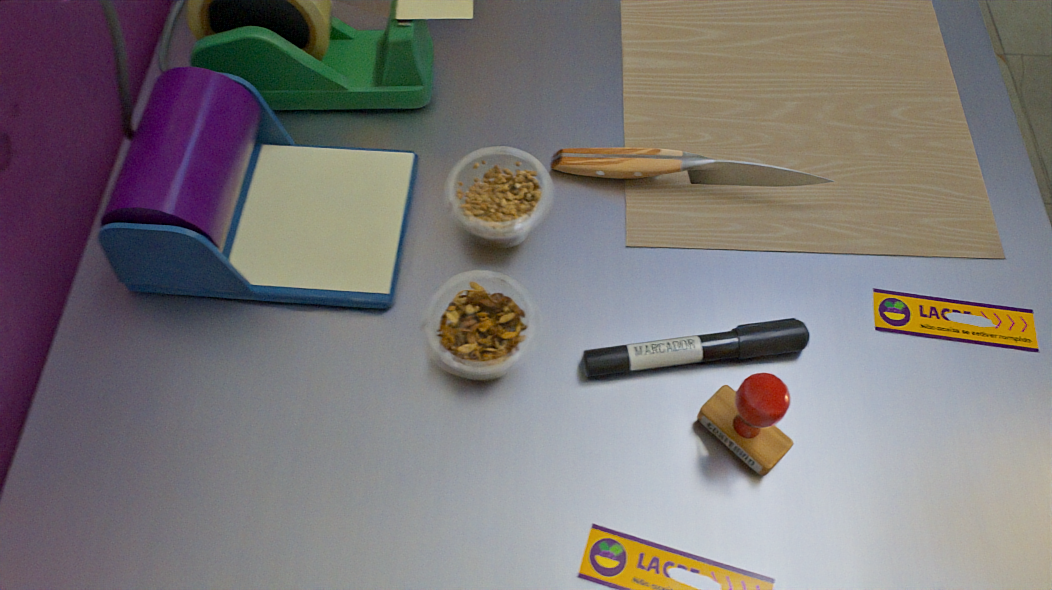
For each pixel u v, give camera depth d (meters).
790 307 0.529
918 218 0.561
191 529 0.460
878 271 0.542
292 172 0.566
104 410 0.494
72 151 0.552
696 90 0.617
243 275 0.526
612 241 0.553
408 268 0.543
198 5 0.546
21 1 0.491
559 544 0.456
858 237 0.553
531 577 0.447
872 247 0.550
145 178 0.472
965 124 0.602
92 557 0.452
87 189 0.572
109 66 0.595
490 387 0.502
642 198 0.569
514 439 0.486
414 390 0.501
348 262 0.530
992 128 0.602
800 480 0.473
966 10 0.662
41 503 0.466
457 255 0.548
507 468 0.477
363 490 0.471
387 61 0.572
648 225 0.558
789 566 0.450
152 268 0.505
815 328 0.521
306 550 0.454
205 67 0.570
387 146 0.593
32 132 0.507
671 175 0.579
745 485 0.472
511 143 0.594
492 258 0.547
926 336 0.518
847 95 0.615
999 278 0.539
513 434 0.487
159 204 0.465
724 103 0.611
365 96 0.593
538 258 0.547
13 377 0.496
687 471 0.476
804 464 0.478
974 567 0.449
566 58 0.635
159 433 0.487
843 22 0.653
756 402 0.429
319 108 0.604
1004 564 0.449
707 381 0.504
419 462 0.479
